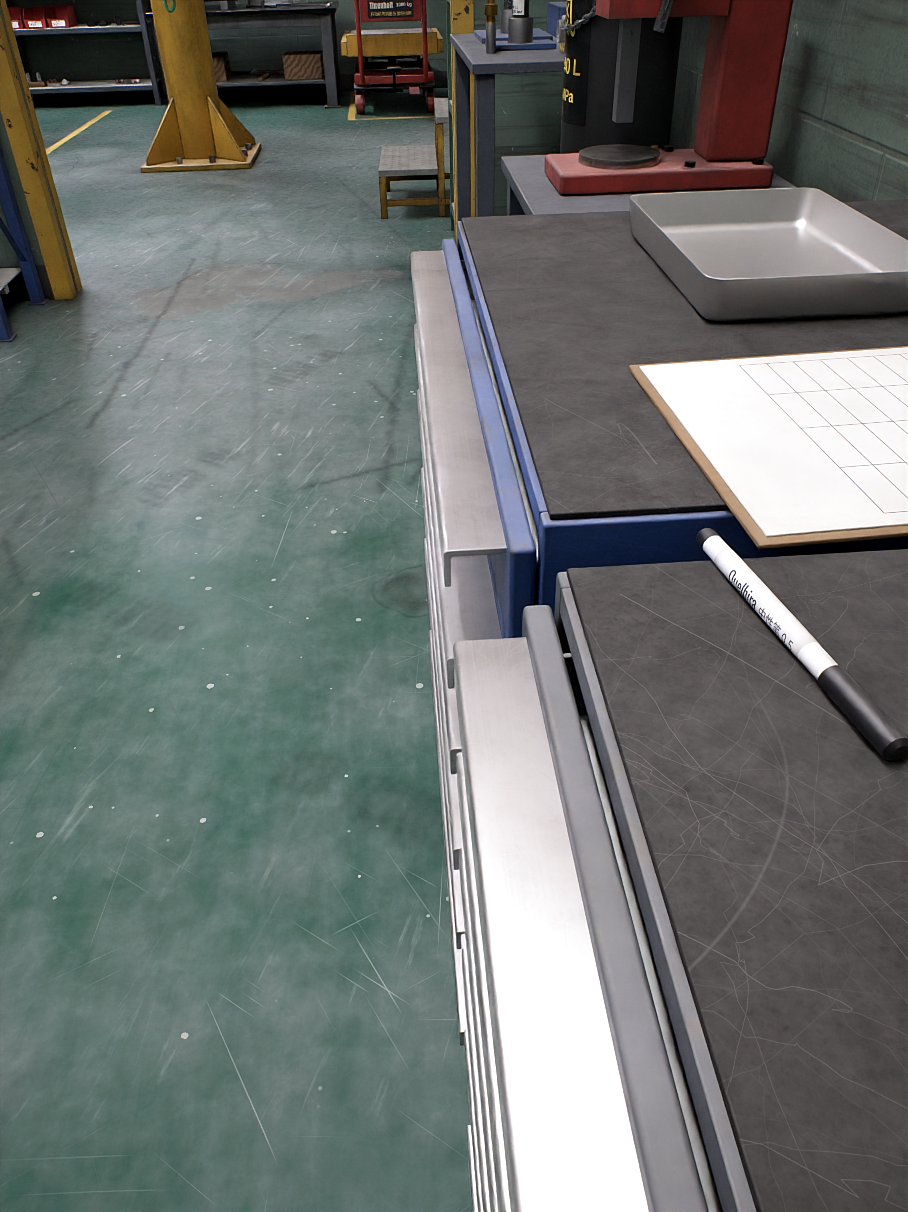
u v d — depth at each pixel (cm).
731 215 85.4
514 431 54.6
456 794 66.8
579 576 40.7
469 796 34.7
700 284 65.4
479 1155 47.2
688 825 29.3
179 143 504.7
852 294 64.7
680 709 33.7
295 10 626.8
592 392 56.8
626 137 172.1
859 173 116.7
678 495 46.3
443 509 51.2
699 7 118.2
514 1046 26.5
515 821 33.1
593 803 32.7
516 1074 25.8
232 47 711.4
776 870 27.9
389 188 444.5
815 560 41.3
